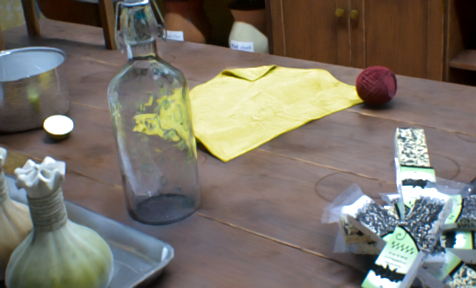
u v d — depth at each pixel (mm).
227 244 815
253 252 796
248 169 980
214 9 3789
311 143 1040
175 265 784
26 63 1273
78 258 698
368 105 1153
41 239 698
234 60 1413
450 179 911
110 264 731
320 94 1209
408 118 1095
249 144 1048
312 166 974
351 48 2733
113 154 1057
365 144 1024
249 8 3229
